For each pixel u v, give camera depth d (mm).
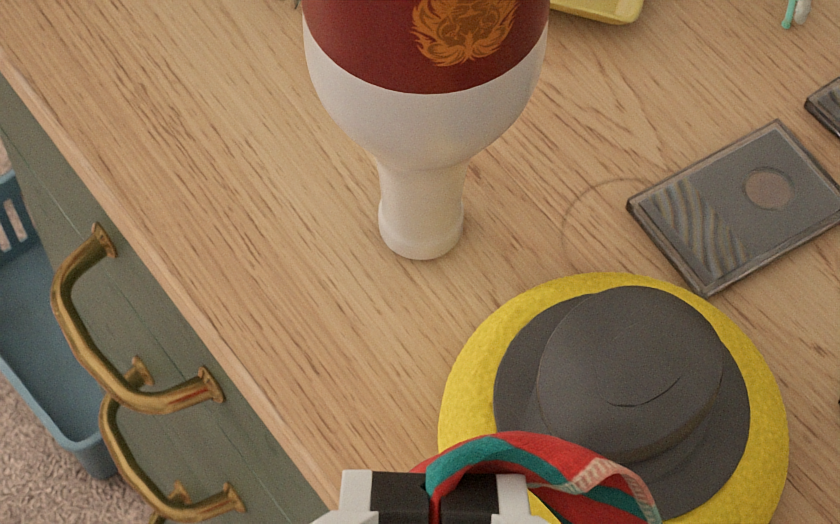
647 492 255
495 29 463
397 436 583
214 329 606
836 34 685
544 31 497
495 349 561
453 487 253
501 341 562
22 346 1558
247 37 680
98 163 645
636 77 672
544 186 642
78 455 1417
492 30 463
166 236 627
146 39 679
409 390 593
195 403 727
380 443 581
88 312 1002
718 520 529
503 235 629
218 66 671
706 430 541
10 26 681
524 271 620
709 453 537
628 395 506
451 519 246
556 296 572
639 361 510
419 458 579
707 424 542
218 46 677
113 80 667
